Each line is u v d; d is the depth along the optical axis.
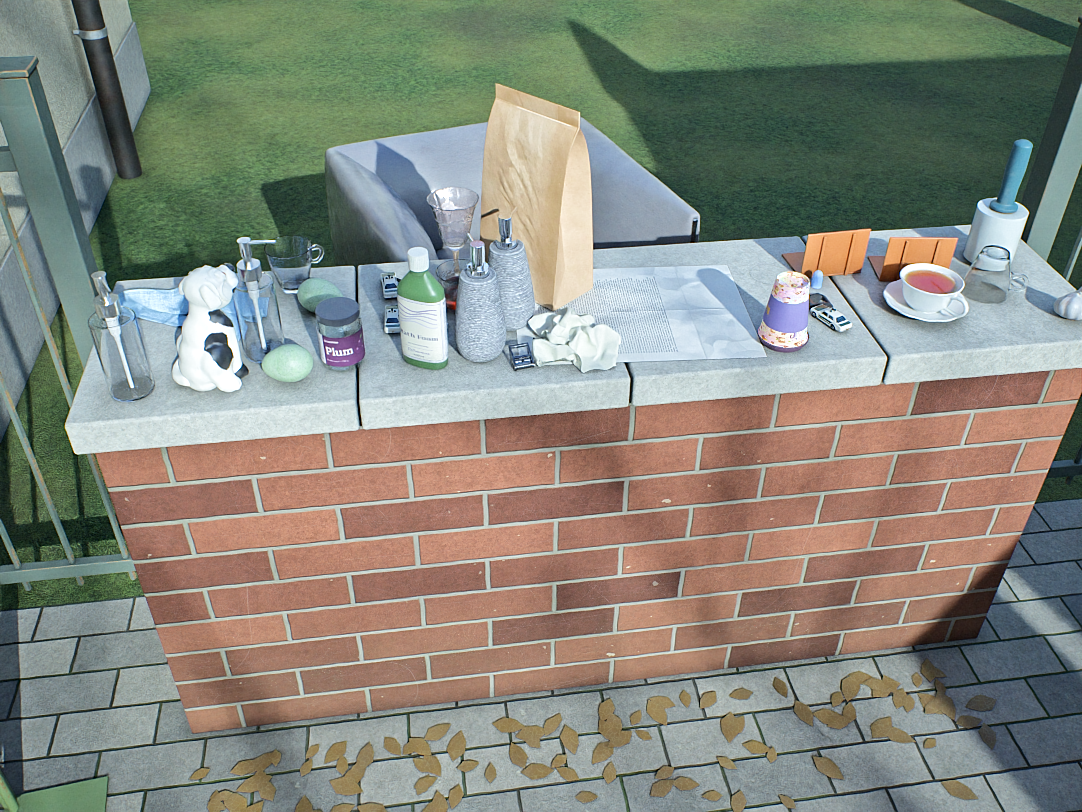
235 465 1.607
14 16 3.104
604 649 2.038
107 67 3.733
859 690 2.103
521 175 1.654
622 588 1.932
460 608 1.896
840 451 1.795
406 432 1.619
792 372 1.626
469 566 1.830
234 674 1.913
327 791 1.909
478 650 1.979
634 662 2.079
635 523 1.828
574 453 1.701
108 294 1.437
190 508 1.647
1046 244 1.995
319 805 1.886
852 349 1.653
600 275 1.831
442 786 1.919
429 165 2.531
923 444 1.816
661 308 1.744
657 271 1.845
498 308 1.565
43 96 1.578
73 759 1.956
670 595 1.966
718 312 1.736
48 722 2.021
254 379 1.570
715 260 1.881
